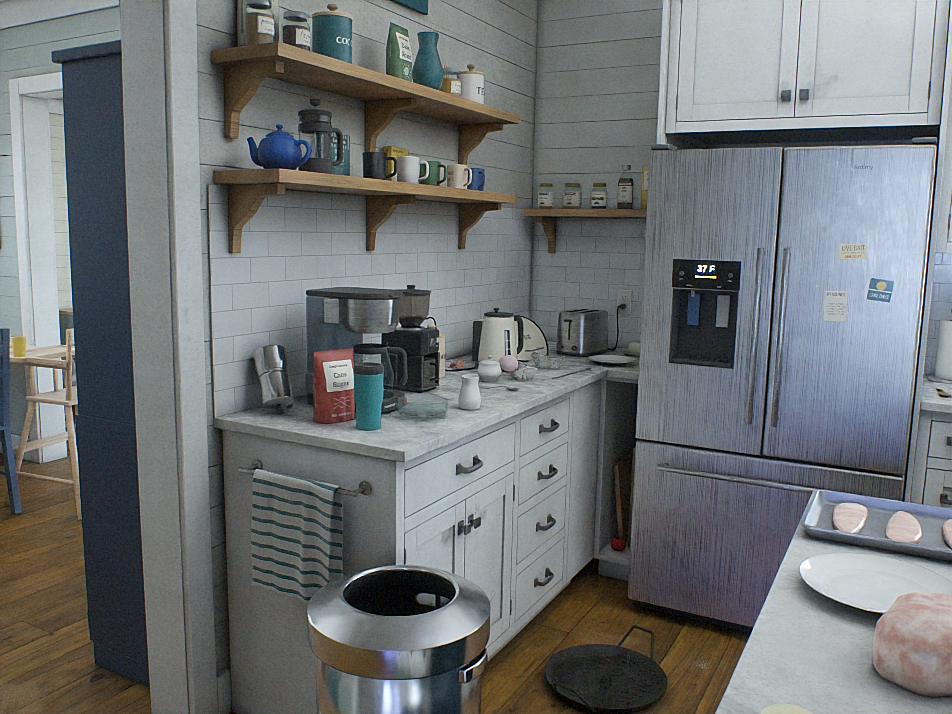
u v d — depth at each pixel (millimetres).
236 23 2239
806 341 2695
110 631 2612
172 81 2044
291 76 2346
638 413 3010
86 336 2483
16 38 4588
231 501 2324
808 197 2638
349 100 2706
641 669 2727
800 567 1270
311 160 2347
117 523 2522
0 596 3148
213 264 2238
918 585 1238
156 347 2178
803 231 2658
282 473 2214
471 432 2284
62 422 5041
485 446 2446
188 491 2214
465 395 2448
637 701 2536
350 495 2027
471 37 3369
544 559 2943
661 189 2868
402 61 2695
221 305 2278
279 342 2502
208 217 2211
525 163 3924
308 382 2446
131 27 2080
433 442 2105
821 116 2787
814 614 1157
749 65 2877
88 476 2565
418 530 2146
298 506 2119
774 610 1168
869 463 2646
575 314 3563
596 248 3892
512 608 2731
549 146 3952
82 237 2436
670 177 2847
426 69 2832
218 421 2288
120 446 2468
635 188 3773
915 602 1013
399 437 2118
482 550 2509
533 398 2652
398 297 2389
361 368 2153
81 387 2526
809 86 2784
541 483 2854
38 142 4735
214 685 2362
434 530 2221
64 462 4970
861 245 2577
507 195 3259
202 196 2192
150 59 2060
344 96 2681
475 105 2969
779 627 1117
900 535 1419
